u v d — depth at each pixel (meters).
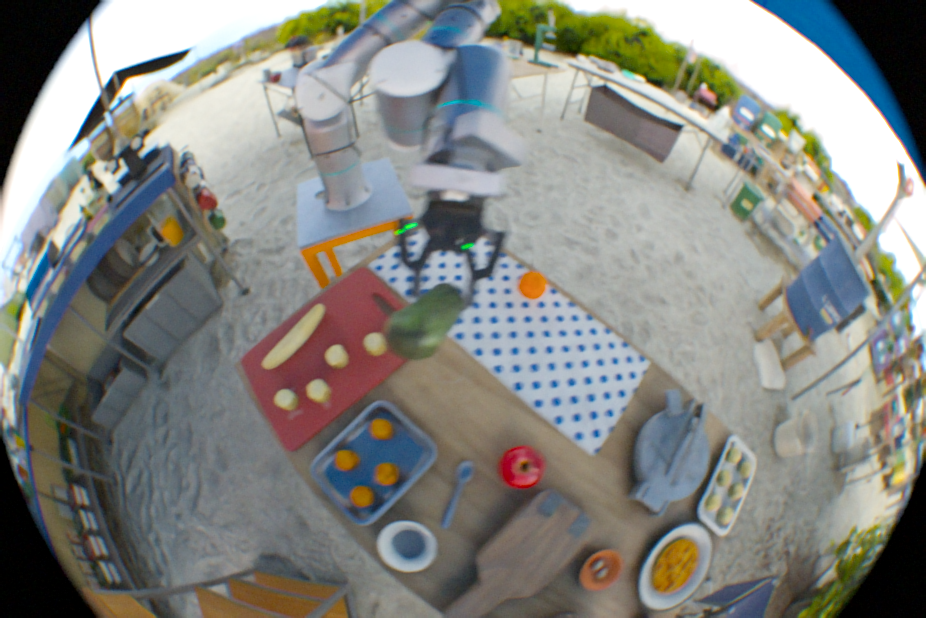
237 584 0.541
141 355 1.167
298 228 0.757
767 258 1.983
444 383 0.570
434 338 0.280
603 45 4.667
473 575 0.384
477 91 0.300
